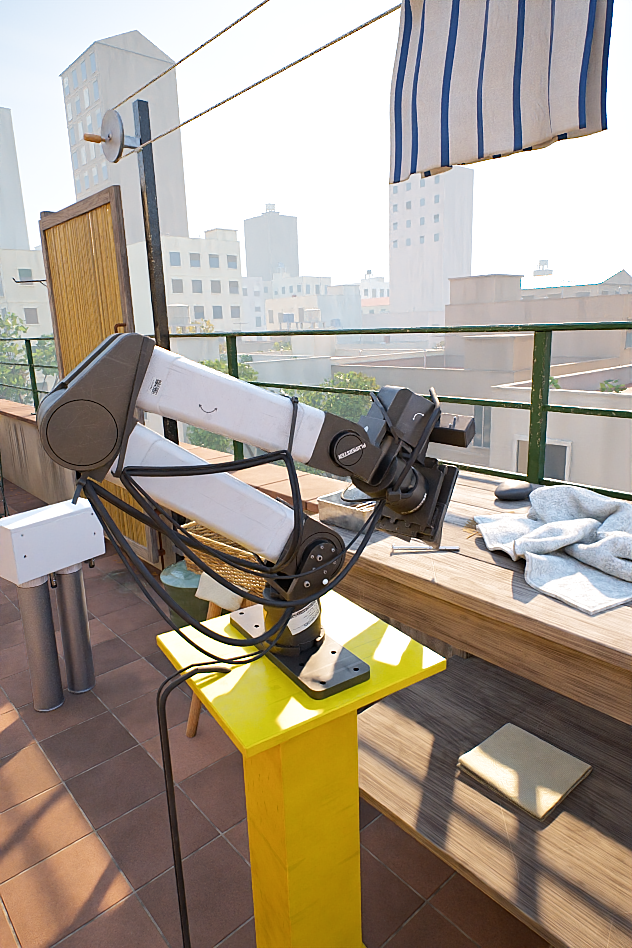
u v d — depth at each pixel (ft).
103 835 4.281
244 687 1.954
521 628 2.212
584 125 2.852
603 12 2.787
